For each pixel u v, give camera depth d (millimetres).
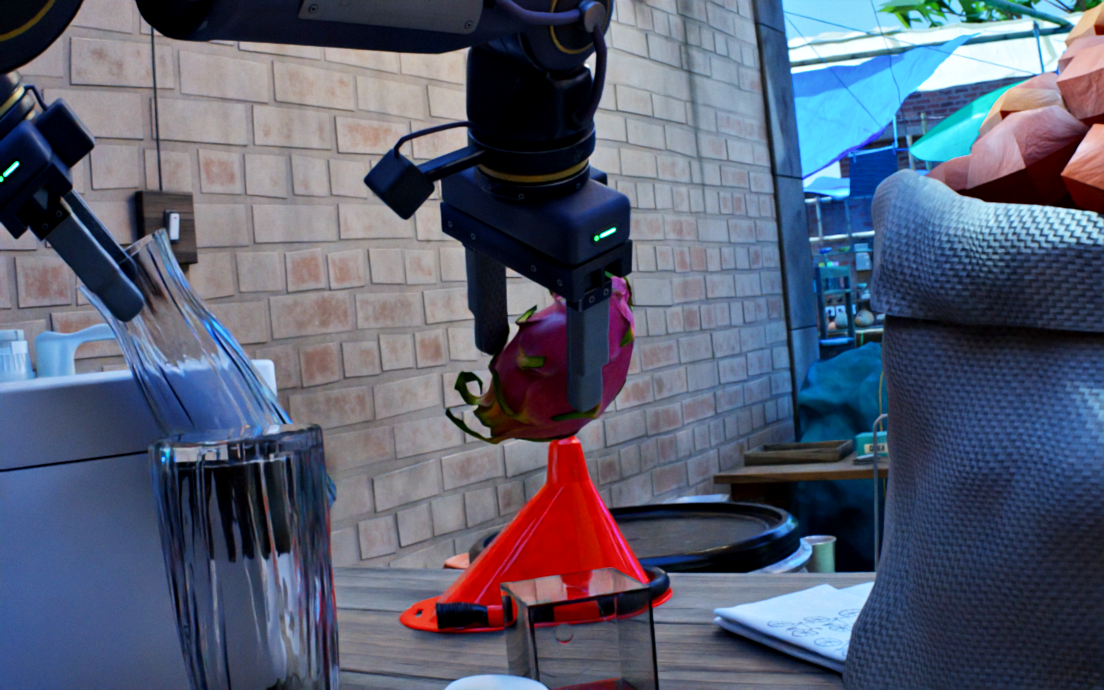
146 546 844
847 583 1059
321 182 2490
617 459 3470
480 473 2897
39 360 1215
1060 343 447
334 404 2478
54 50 1922
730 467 4130
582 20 634
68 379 846
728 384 4168
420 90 2800
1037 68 7793
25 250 1861
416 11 574
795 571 1538
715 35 4298
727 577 1139
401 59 2744
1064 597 437
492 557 1071
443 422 2789
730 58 4407
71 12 449
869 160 6841
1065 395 441
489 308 795
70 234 724
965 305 469
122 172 2043
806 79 7136
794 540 1581
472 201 732
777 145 4687
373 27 569
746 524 1684
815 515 4260
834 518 4190
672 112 3940
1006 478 454
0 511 781
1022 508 447
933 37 7365
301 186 2436
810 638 839
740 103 4451
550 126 669
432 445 2748
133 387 844
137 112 2077
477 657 947
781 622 889
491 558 1071
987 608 464
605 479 3399
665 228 3834
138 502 842
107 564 826
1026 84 537
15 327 1832
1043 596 443
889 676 514
